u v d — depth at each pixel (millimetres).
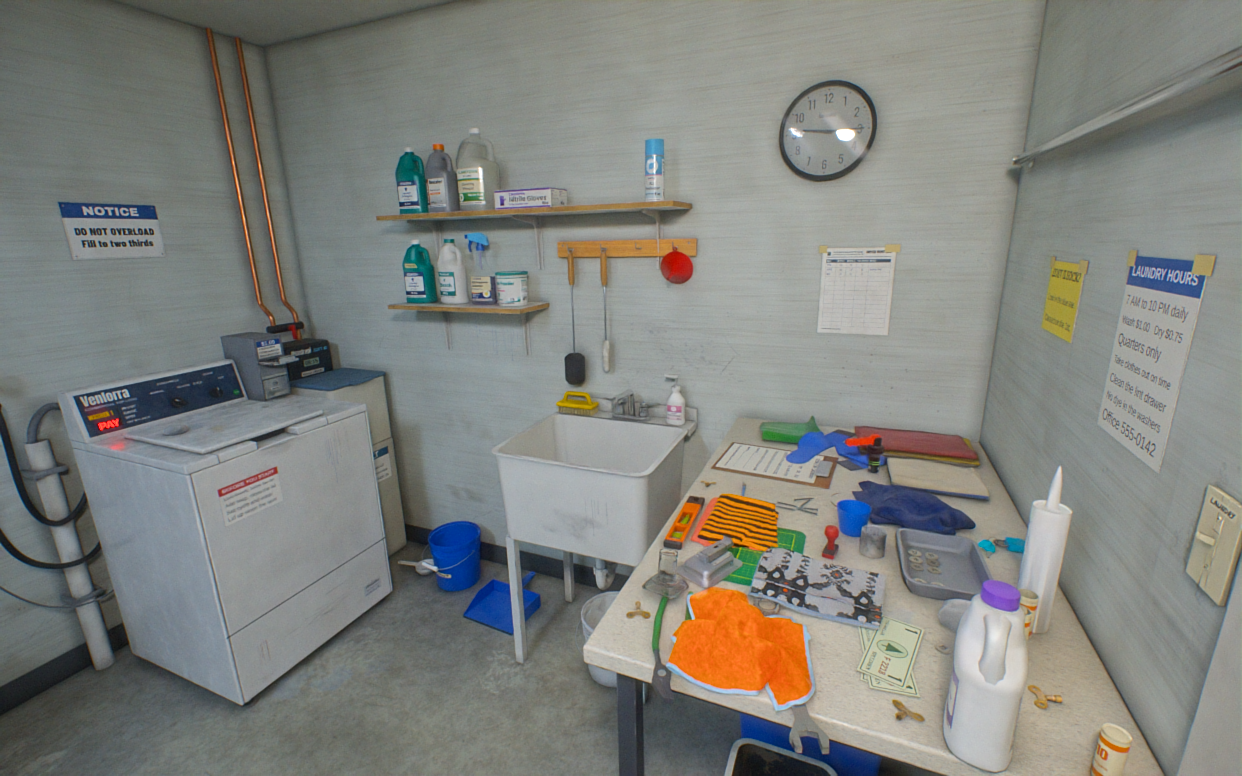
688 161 1901
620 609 989
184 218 2299
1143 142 862
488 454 2587
